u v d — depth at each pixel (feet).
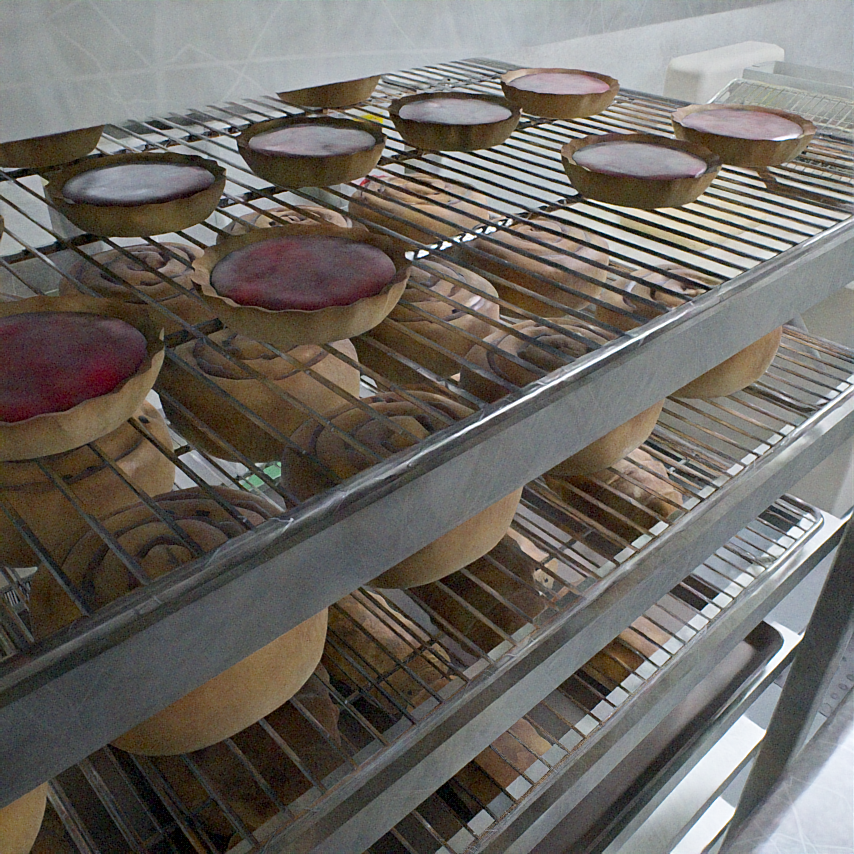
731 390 1.452
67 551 0.960
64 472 1.063
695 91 6.809
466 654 2.023
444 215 1.864
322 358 1.306
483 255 1.029
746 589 1.607
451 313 1.459
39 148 1.241
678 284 1.513
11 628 0.526
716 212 5.680
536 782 1.270
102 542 0.950
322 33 0.429
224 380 1.244
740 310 0.935
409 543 0.682
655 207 1.147
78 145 1.287
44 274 2.008
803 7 8.550
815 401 6.803
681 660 1.472
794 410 1.437
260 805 1.162
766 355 1.455
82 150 1.299
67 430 0.647
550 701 1.913
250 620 0.587
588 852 1.569
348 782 0.853
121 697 0.533
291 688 0.906
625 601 1.079
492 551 1.506
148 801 1.701
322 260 0.892
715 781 2.175
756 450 1.456
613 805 1.695
